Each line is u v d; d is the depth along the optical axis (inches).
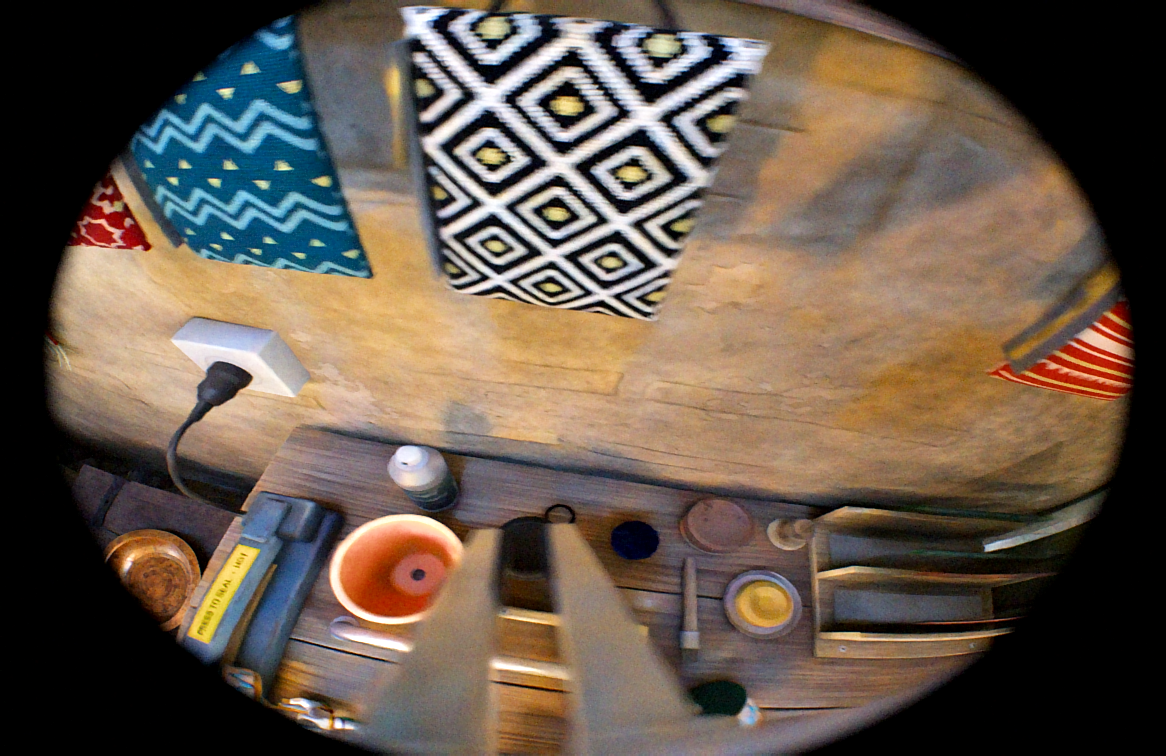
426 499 17.04
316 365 15.76
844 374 12.11
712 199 7.94
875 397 12.87
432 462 15.59
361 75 6.59
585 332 11.93
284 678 13.89
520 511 19.57
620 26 3.66
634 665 2.70
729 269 9.32
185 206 5.92
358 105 7.08
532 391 15.33
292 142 5.01
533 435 18.97
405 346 13.87
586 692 2.45
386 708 2.26
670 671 15.71
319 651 14.83
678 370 12.98
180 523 29.72
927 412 13.10
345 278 11.21
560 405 15.97
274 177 5.41
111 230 6.76
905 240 8.04
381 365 15.05
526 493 20.16
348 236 6.57
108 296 13.96
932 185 6.95
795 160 6.99
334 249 6.64
